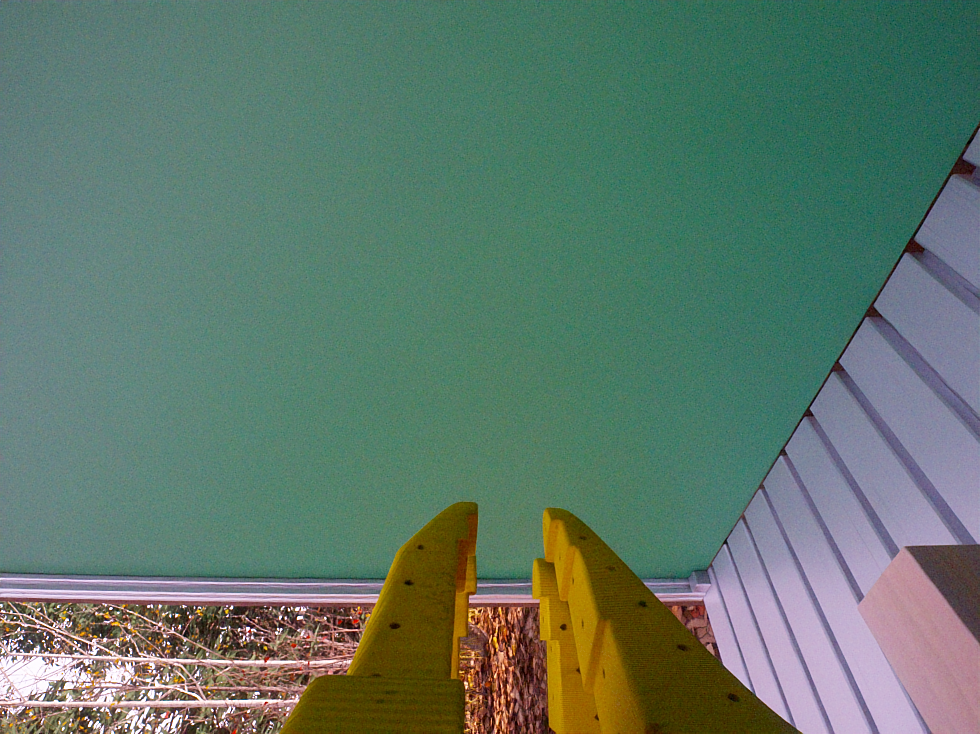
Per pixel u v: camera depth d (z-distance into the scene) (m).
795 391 0.405
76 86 0.251
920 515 0.307
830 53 0.249
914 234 0.449
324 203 0.296
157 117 0.262
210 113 0.262
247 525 0.515
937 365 0.298
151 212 0.296
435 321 0.353
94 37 0.238
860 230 0.313
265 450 0.438
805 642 0.413
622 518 0.520
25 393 0.389
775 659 0.454
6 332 0.350
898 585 0.171
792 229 0.312
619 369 0.385
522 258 0.322
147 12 0.232
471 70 0.252
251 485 0.471
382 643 0.076
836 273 0.334
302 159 0.279
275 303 0.340
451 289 0.336
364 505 0.495
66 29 0.235
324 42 0.243
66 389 0.387
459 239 0.313
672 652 0.078
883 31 0.243
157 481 0.465
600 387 0.397
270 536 0.529
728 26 0.242
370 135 0.271
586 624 0.091
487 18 0.238
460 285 0.334
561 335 0.363
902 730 0.314
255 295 0.336
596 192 0.295
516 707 3.004
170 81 0.252
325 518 0.509
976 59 0.251
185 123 0.265
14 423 0.411
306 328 0.354
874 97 0.263
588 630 0.089
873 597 0.182
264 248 0.313
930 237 0.304
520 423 0.422
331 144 0.274
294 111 0.263
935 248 0.300
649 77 0.256
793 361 0.384
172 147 0.273
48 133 0.266
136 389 0.389
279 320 0.349
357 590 0.581
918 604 0.163
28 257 0.313
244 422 0.415
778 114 0.268
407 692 0.057
